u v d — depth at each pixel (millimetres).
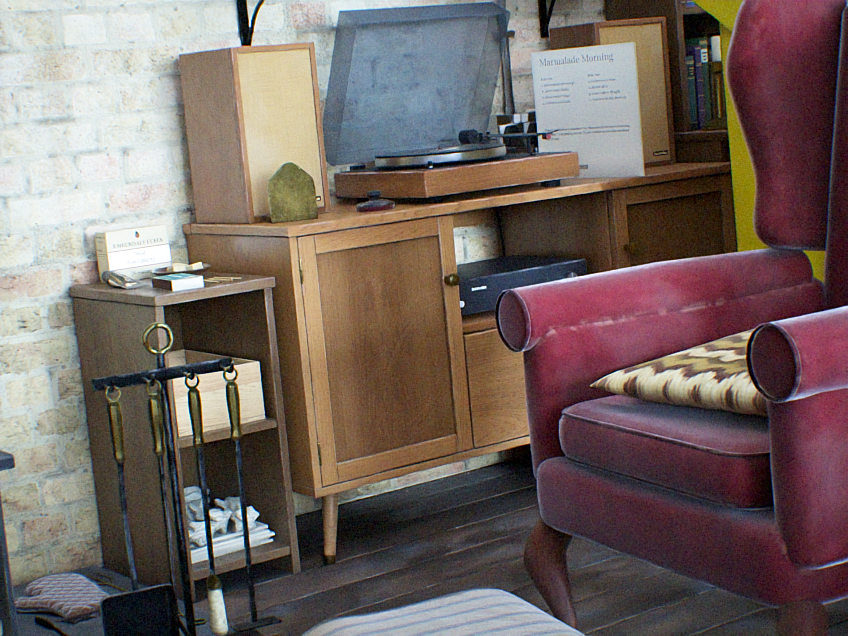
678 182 3936
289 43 3525
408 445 3527
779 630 2175
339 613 3139
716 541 2265
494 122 4122
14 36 3424
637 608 3008
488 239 4181
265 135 3497
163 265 3564
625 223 3844
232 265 3522
